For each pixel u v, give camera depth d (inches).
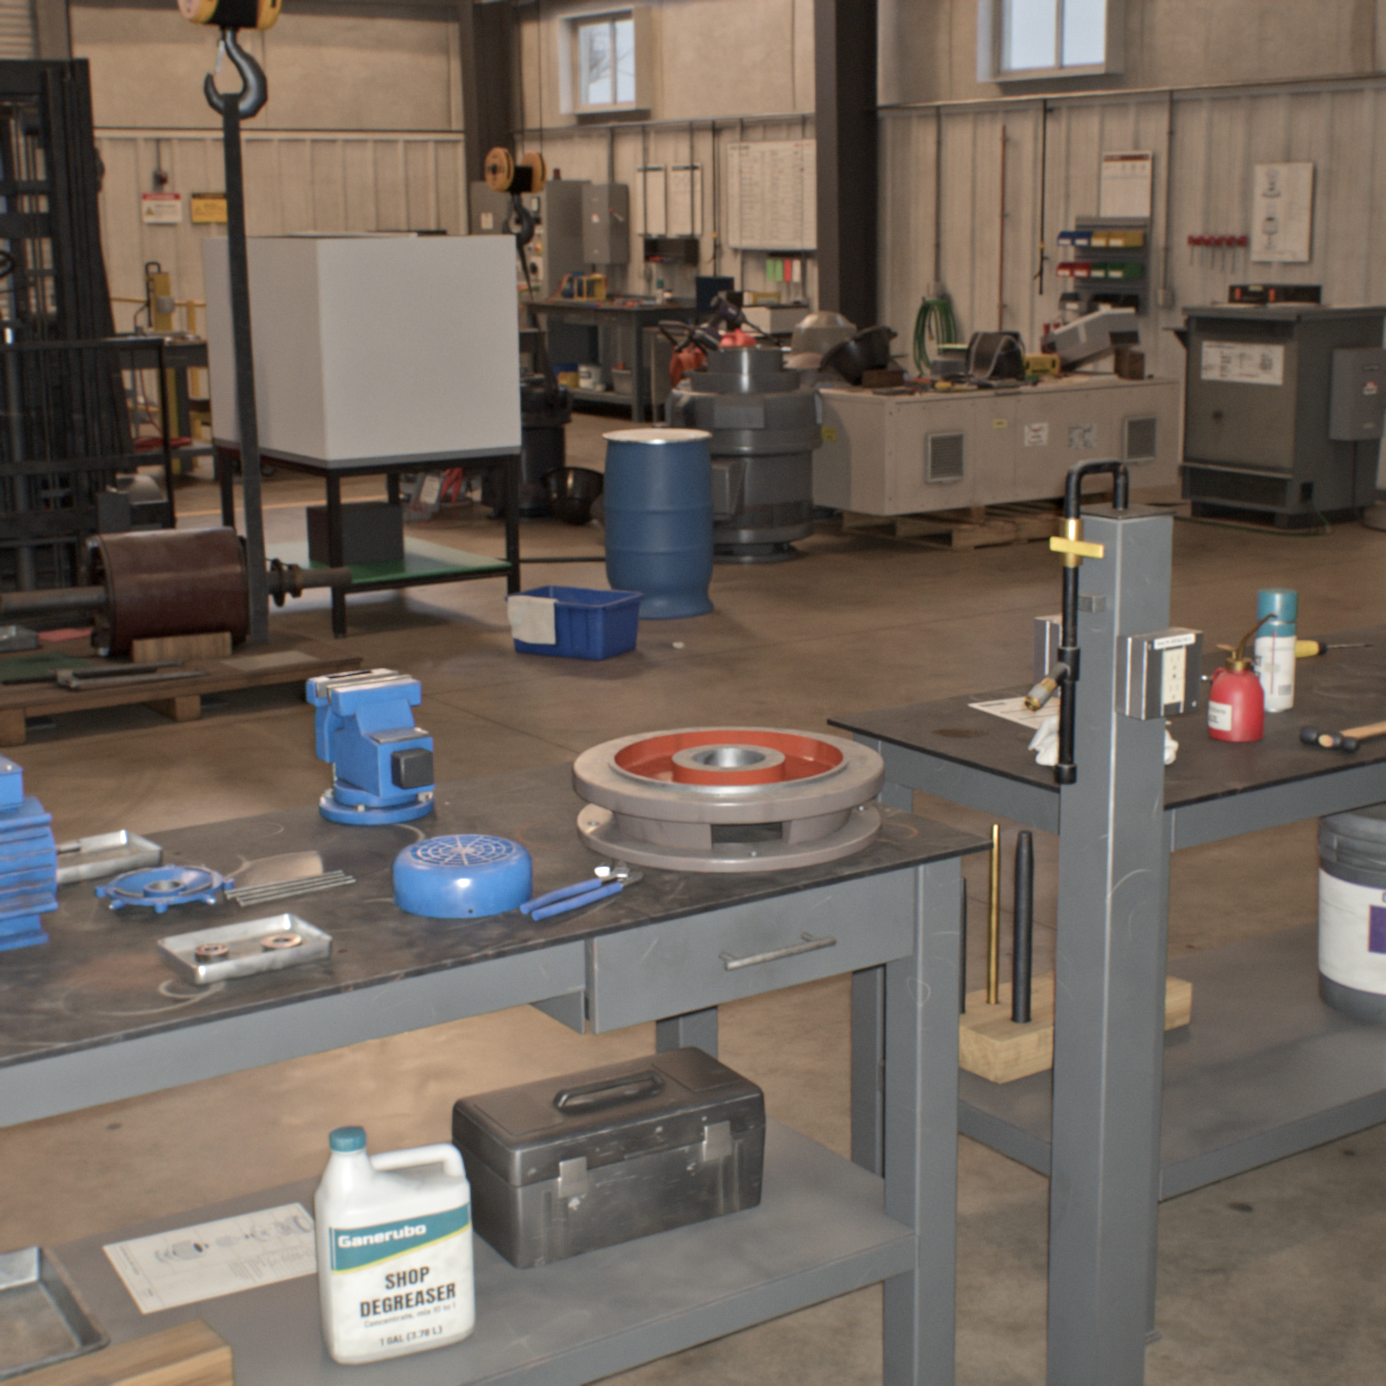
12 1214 152.73
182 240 748.85
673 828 114.81
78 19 723.50
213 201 752.43
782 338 656.22
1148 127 548.05
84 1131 166.38
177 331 577.69
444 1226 108.42
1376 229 495.85
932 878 117.91
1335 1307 137.95
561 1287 115.76
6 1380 100.27
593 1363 110.51
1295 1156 159.76
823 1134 164.41
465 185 804.47
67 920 106.70
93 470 337.16
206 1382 102.61
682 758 120.24
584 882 110.16
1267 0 518.72
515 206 479.19
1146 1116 121.16
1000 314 597.35
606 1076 125.19
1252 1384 129.10
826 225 633.62
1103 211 563.08
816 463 442.43
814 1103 170.10
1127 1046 119.36
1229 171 528.62
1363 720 144.68
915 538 450.94
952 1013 120.38
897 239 631.94
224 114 244.09
